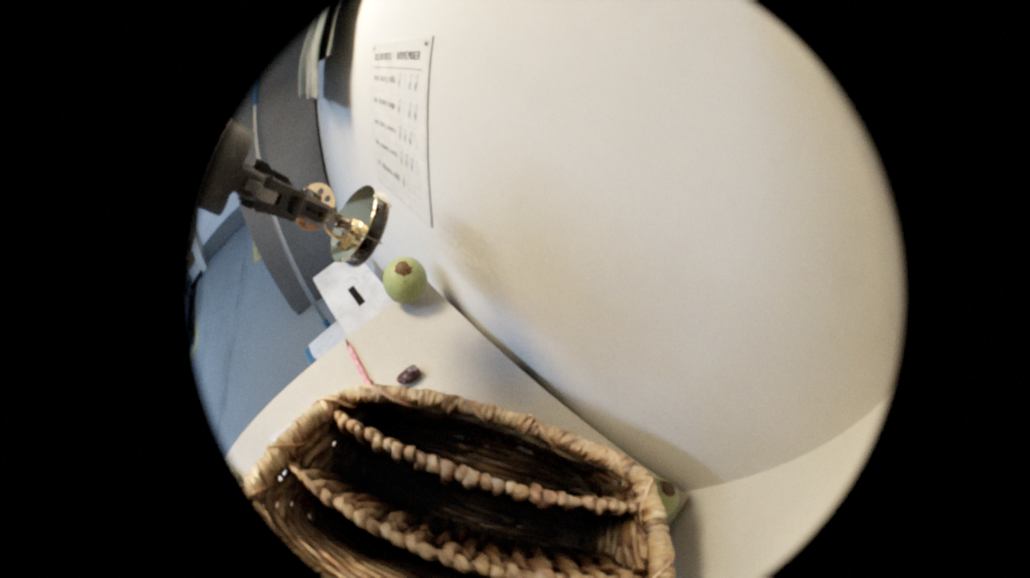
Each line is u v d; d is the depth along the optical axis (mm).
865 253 87
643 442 382
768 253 150
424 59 236
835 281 116
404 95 298
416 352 441
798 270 137
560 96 186
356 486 214
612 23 122
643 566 159
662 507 201
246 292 1124
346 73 382
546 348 409
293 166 743
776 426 201
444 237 435
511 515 295
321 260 1149
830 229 106
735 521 204
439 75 244
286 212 152
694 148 150
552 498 213
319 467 190
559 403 430
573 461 299
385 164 445
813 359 150
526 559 181
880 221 65
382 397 269
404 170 406
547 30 151
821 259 120
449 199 366
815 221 113
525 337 433
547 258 303
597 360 344
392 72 284
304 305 1173
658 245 209
